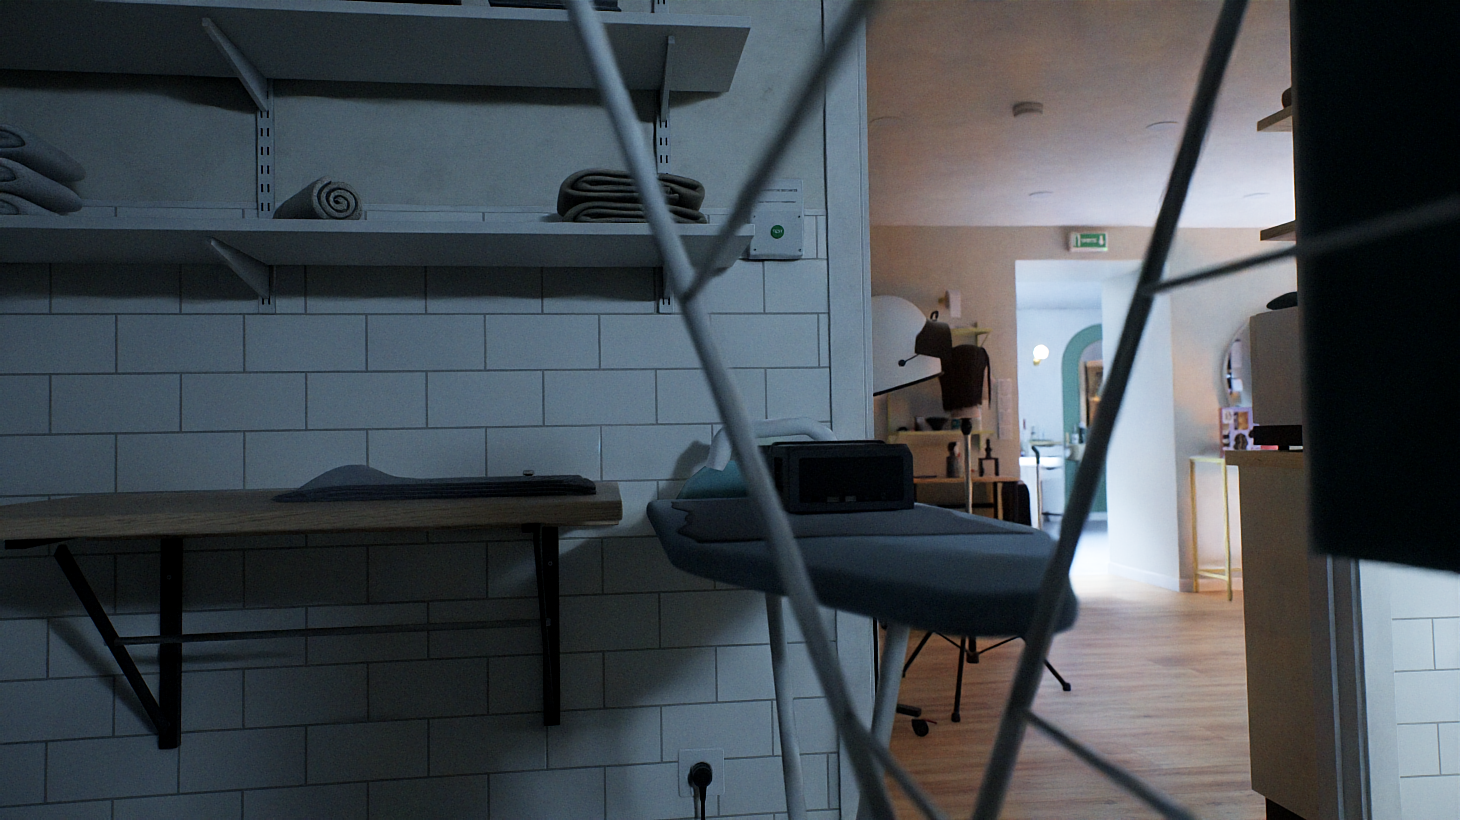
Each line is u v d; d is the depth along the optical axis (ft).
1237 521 19.916
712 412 5.946
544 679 5.715
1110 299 22.236
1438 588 6.482
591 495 4.540
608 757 5.802
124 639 4.865
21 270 5.507
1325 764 6.688
